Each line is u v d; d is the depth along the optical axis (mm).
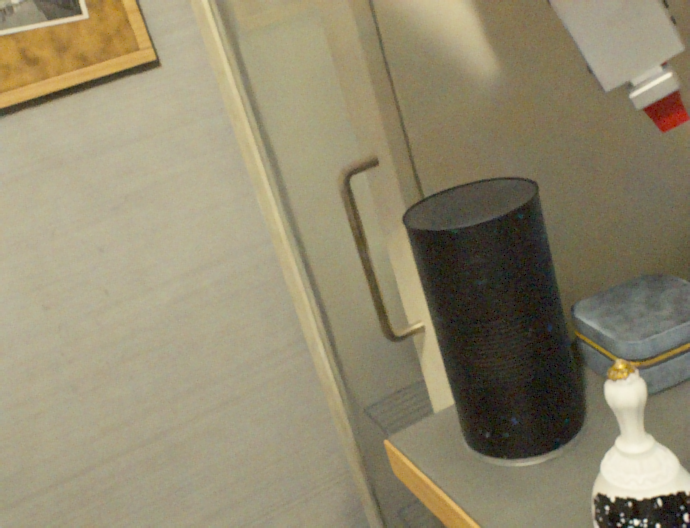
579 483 538
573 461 562
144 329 1187
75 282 1130
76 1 1040
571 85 698
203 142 1162
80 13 1045
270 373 1290
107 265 1143
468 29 643
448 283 531
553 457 570
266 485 1333
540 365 545
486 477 573
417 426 664
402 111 636
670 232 786
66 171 1092
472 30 645
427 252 532
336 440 1370
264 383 1289
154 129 1129
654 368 600
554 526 507
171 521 1275
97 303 1149
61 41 1044
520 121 684
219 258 1211
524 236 516
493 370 546
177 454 1253
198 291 1209
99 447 1198
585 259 748
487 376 550
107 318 1160
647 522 428
